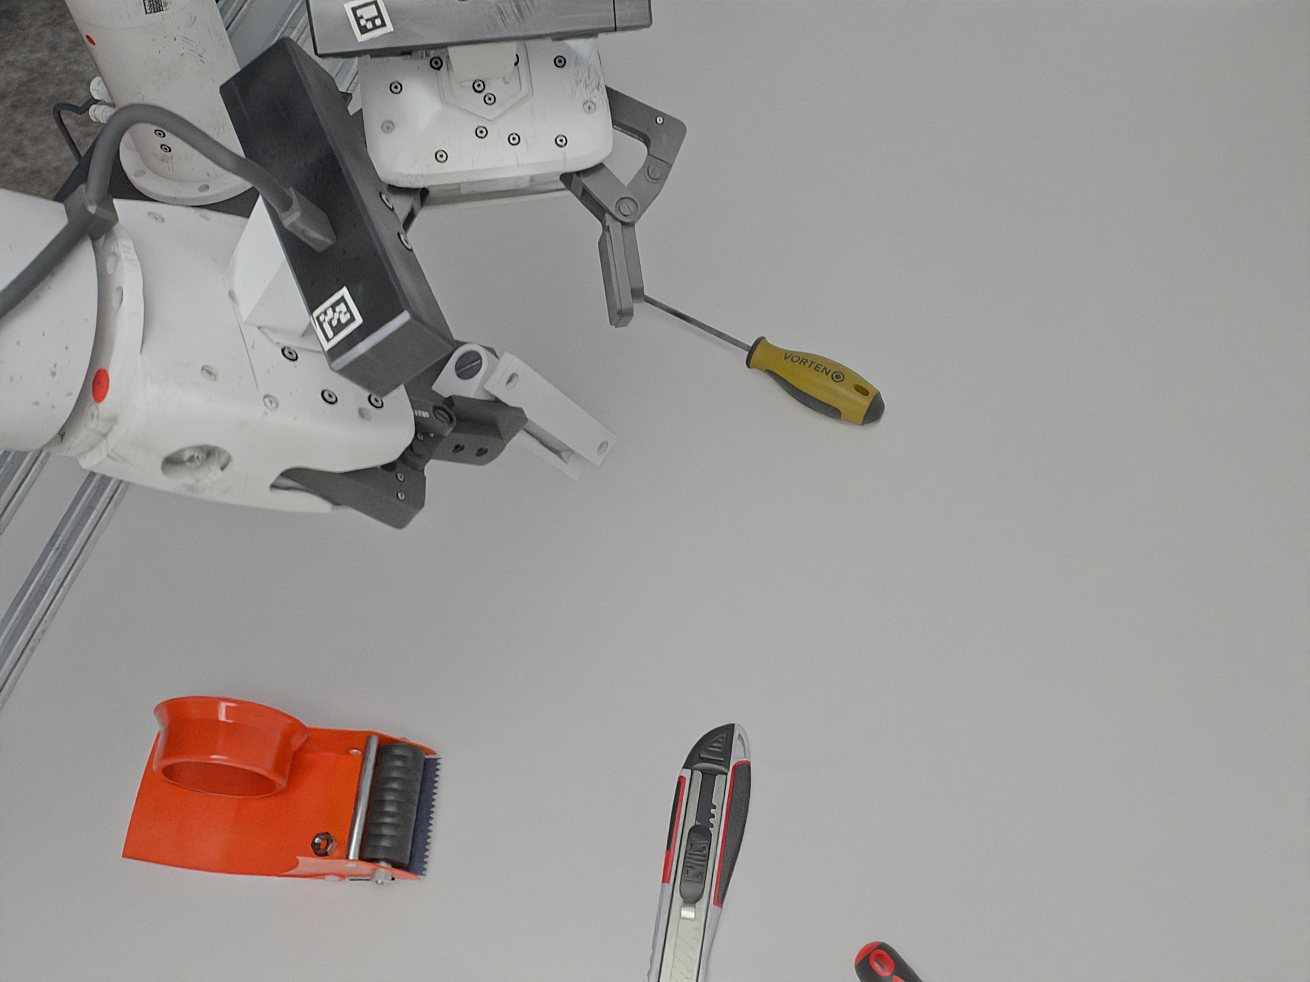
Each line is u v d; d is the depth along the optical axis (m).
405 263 0.377
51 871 0.750
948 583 0.844
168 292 0.390
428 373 0.505
